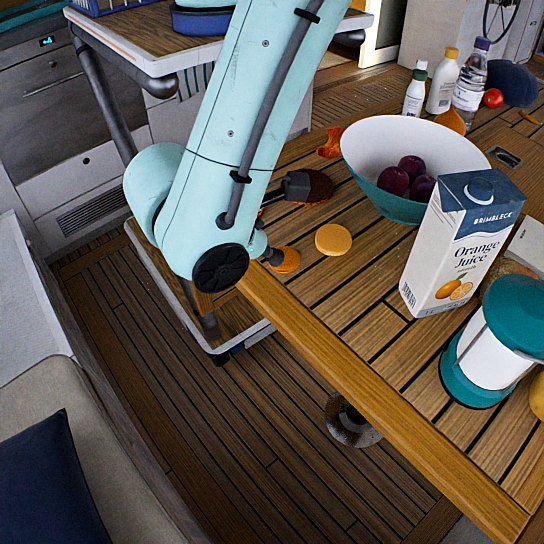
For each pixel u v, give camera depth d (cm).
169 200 29.0
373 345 46.8
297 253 54.9
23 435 50.0
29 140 113.0
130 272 149.9
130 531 49.8
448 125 72.9
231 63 22.2
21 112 105.5
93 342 129.2
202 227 26.9
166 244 29.1
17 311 89.6
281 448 107.2
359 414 103.2
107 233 164.4
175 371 123.0
